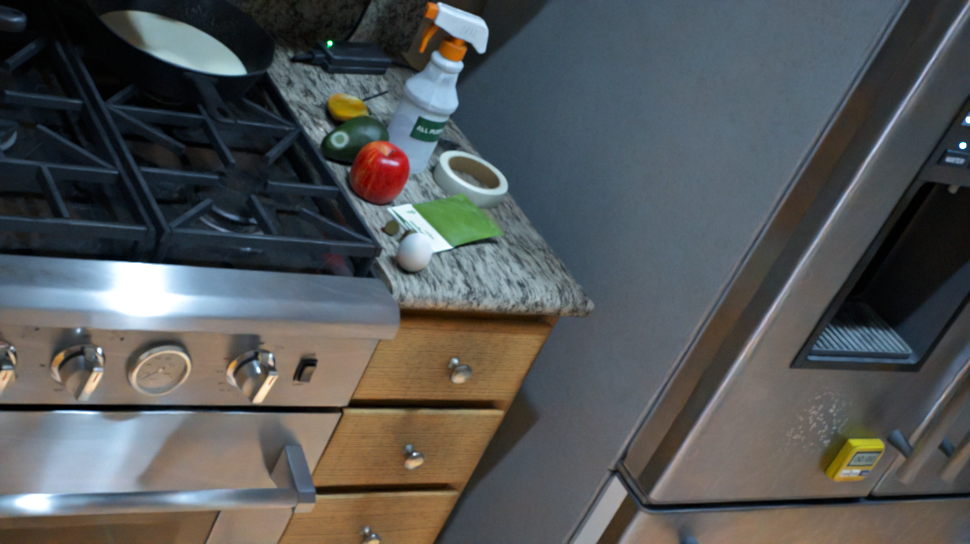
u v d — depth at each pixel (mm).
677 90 2165
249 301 1813
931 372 2276
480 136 2522
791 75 2000
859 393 2225
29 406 1793
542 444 2360
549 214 2374
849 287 2040
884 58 1885
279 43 2378
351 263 1999
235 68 2159
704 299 2104
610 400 2244
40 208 1814
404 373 2081
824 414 2220
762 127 2035
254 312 1815
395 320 1927
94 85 1977
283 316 1836
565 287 2135
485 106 2516
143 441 1897
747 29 2065
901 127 1877
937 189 2215
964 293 2181
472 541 2487
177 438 1919
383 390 2084
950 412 2256
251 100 2241
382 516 2260
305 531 2204
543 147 2393
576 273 2317
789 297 2001
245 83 2061
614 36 2275
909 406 2311
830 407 2215
